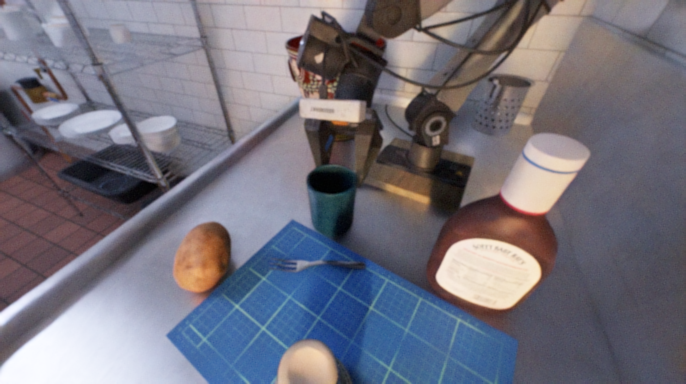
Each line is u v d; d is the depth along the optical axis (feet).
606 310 1.081
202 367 0.983
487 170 1.929
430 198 1.620
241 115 4.067
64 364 1.006
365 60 1.304
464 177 1.720
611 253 1.132
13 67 5.882
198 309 1.151
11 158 6.770
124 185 5.260
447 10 2.343
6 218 5.618
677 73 1.048
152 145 3.519
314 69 1.293
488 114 2.247
